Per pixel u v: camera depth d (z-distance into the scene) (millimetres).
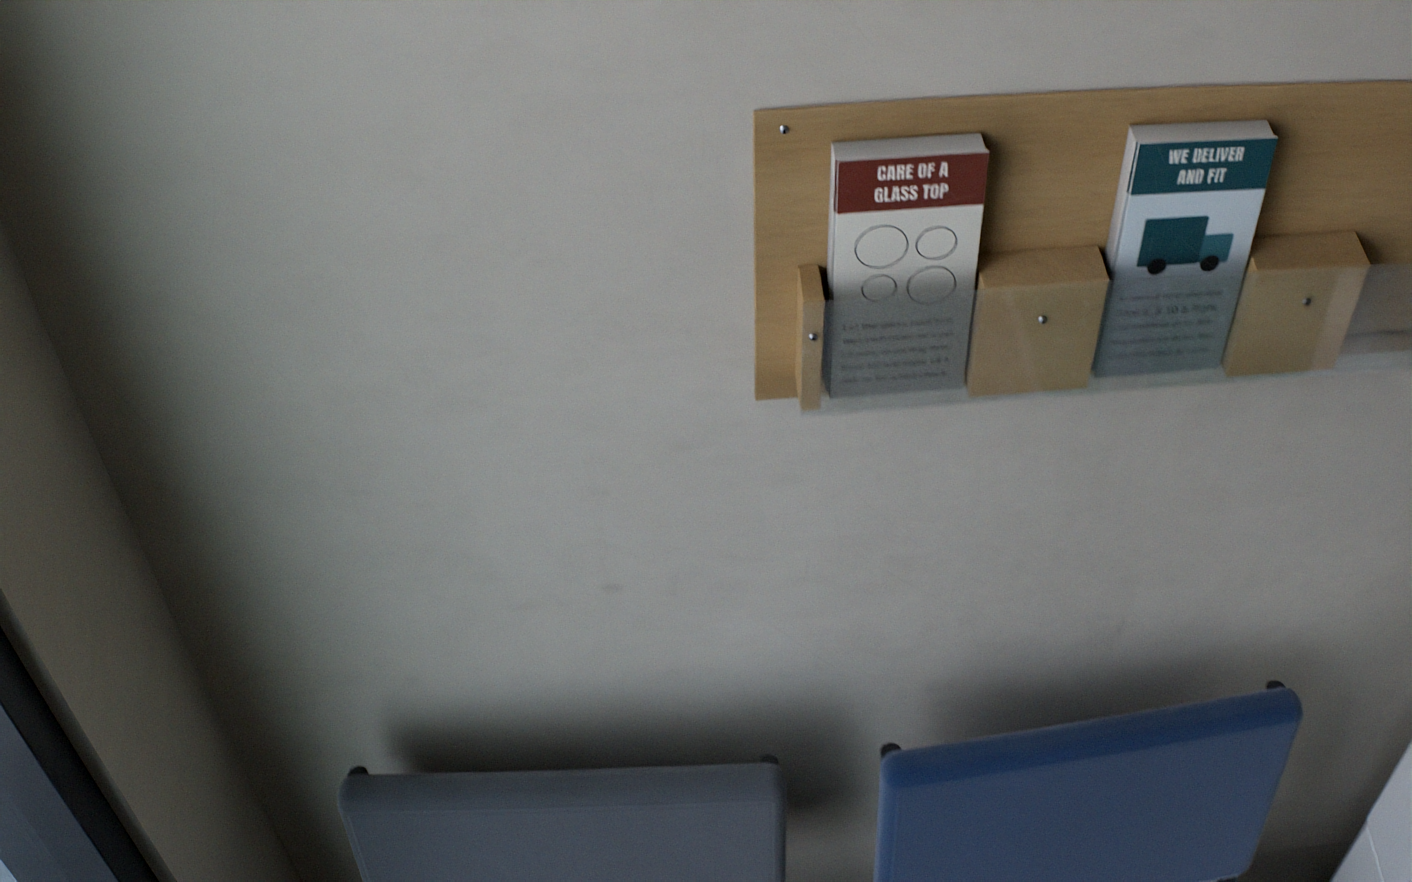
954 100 1017
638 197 1059
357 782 1424
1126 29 989
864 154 1024
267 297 1093
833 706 1547
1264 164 1048
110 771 1156
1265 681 1595
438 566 1332
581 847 1457
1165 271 1114
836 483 1297
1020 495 1330
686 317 1145
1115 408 1259
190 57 940
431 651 1422
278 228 1048
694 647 1451
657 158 1037
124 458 1199
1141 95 1024
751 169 1050
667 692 1503
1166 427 1282
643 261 1102
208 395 1158
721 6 954
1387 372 1255
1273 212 1110
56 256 1044
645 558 1348
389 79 970
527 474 1256
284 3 920
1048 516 1355
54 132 968
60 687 1070
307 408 1178
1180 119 1041
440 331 1133
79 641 1117
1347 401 1278
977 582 1416
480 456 1235
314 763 1548
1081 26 985
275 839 1633
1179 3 976
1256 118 1045
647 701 1511
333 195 1033
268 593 1340
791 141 1031
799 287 1107
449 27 946
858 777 1655
